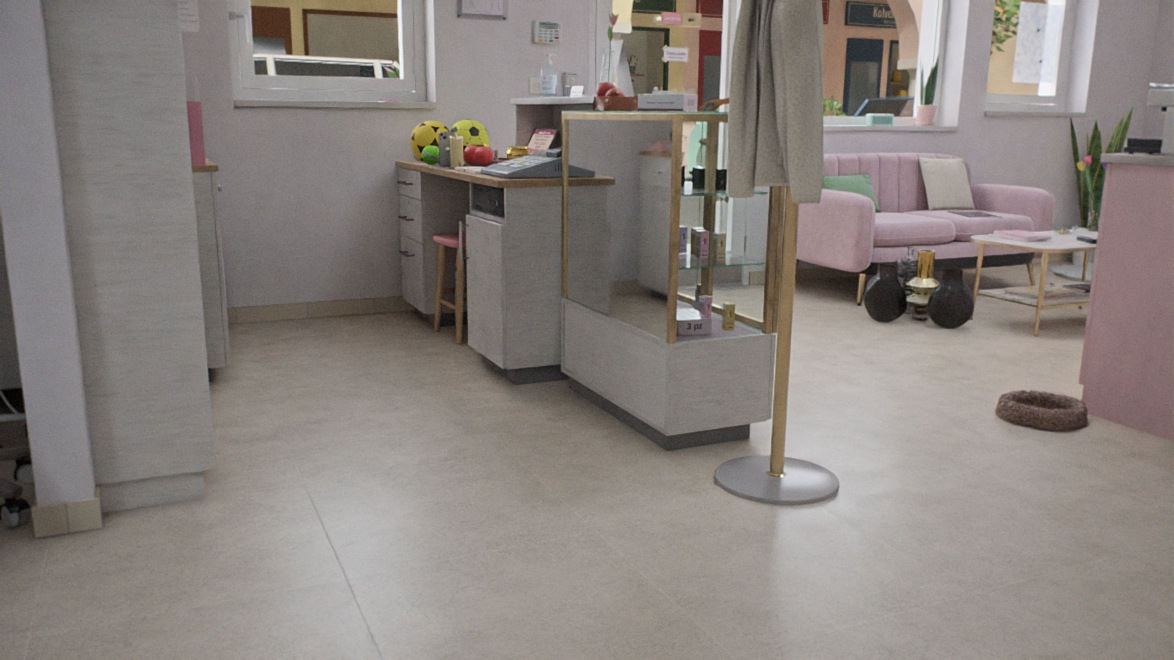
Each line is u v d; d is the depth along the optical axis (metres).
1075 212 6.803
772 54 2.310
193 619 1.894
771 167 2.388
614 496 2.527
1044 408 3.110
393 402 3.330
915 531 2.331
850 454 2.861
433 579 2.066
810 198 2.321
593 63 5.043
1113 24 6.579
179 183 2.300
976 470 2.741
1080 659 1.785
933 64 6.113
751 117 2.380
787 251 2.488
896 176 5.788
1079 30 6.623
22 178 2.093
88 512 2.280
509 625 1.883
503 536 2.281
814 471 2.673
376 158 4.672
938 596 2.015
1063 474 2.717
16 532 2.275
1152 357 3.048
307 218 4.594
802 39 2.275
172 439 2.414
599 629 1.872
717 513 2.425
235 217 4.457
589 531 2.313
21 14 2.031
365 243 4.735
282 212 4.540
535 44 4.890
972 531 2.335
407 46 4.787
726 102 2.905
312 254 4.638
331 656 1.770
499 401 3.354
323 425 3.077
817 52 2.243
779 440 2.601
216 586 2.026
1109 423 3.179
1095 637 1.861
